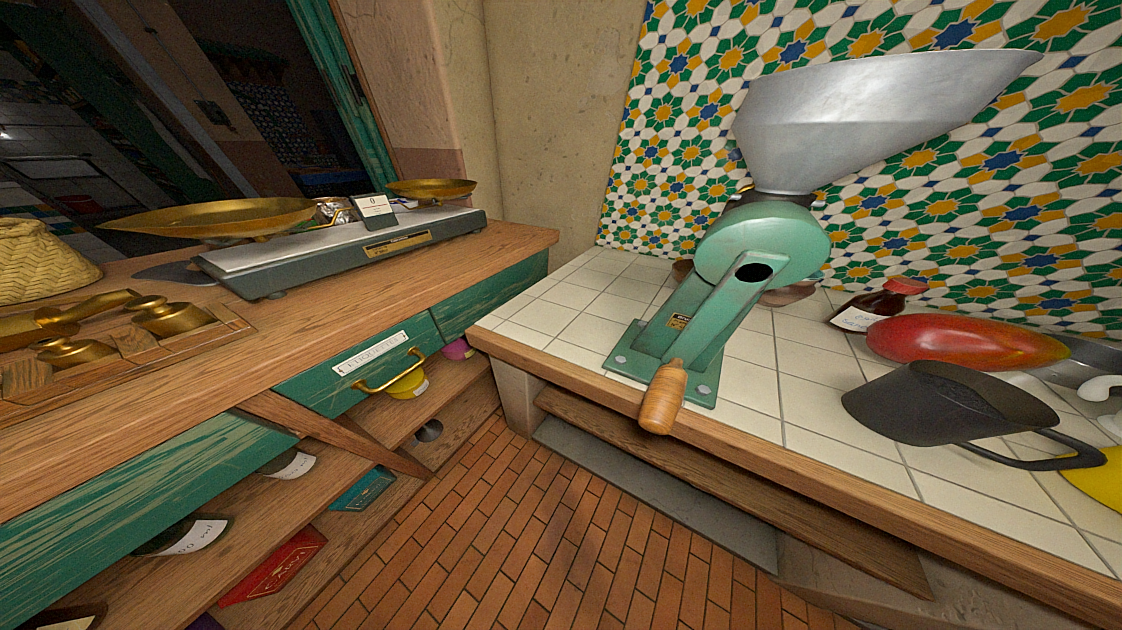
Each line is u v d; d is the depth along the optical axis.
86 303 0.283
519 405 0.680
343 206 0.510
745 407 0.308
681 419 0.294
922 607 0.385
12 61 2.846
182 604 0.347
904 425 0.258
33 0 2.062
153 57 1.732
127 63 1.679
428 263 0.456
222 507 0.439
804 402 0.315
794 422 0.292
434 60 0.524
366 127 0.749
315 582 0.565
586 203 0.716
